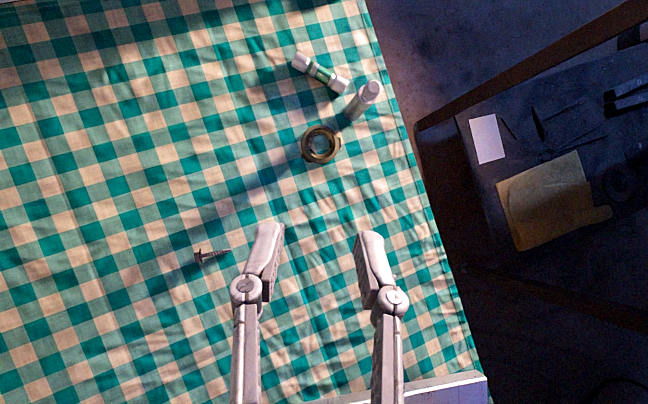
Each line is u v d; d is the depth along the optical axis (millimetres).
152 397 211
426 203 264
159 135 215
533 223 1017
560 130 1099
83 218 203
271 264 107
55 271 199
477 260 1255
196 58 221
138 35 213
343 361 244
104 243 206
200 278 220
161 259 214
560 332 1351
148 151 213
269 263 107
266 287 102
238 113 228
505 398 1278
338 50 247
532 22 1340
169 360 214
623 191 1157
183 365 216
